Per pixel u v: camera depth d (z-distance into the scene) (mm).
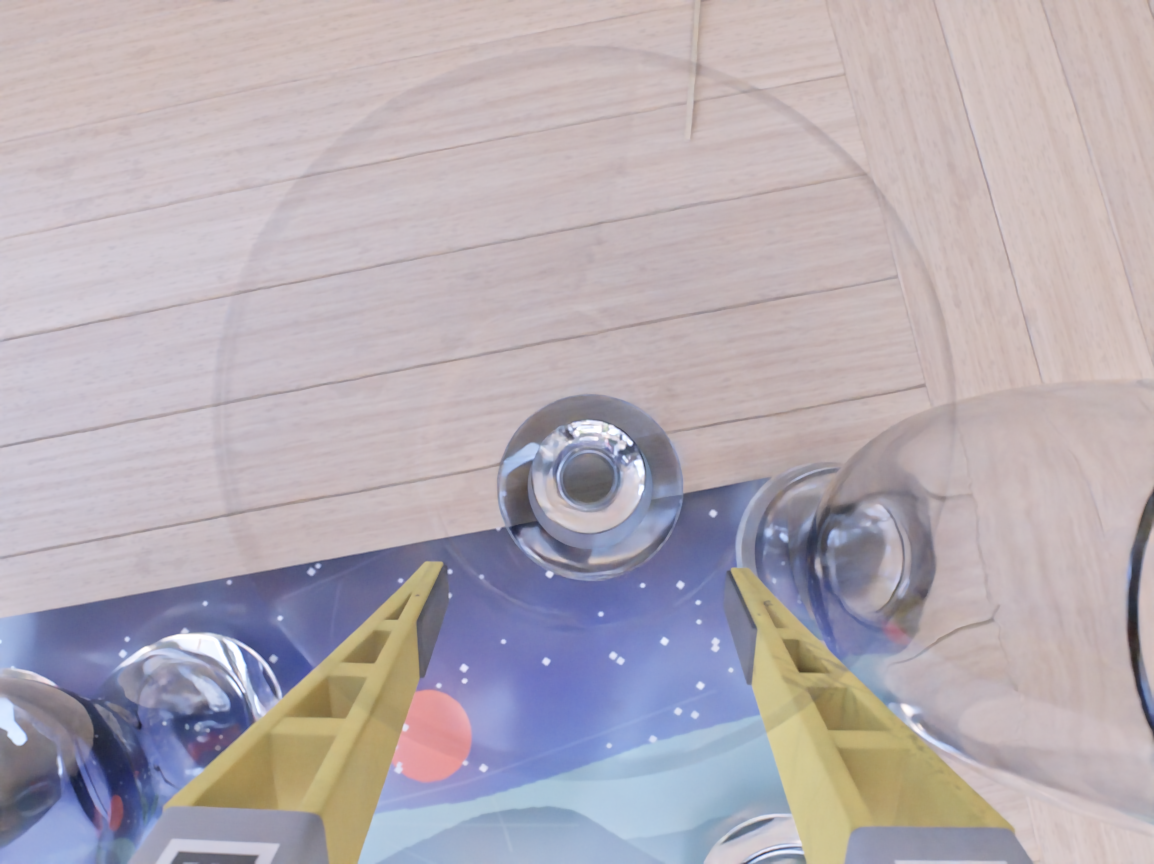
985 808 83
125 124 305
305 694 104
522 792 264
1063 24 296
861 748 94
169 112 305
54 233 299
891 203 288
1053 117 290
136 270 296
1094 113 290
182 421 287
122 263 297
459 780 265
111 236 298
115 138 304
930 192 288
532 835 262
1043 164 288
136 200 300
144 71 308
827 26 299
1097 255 282
